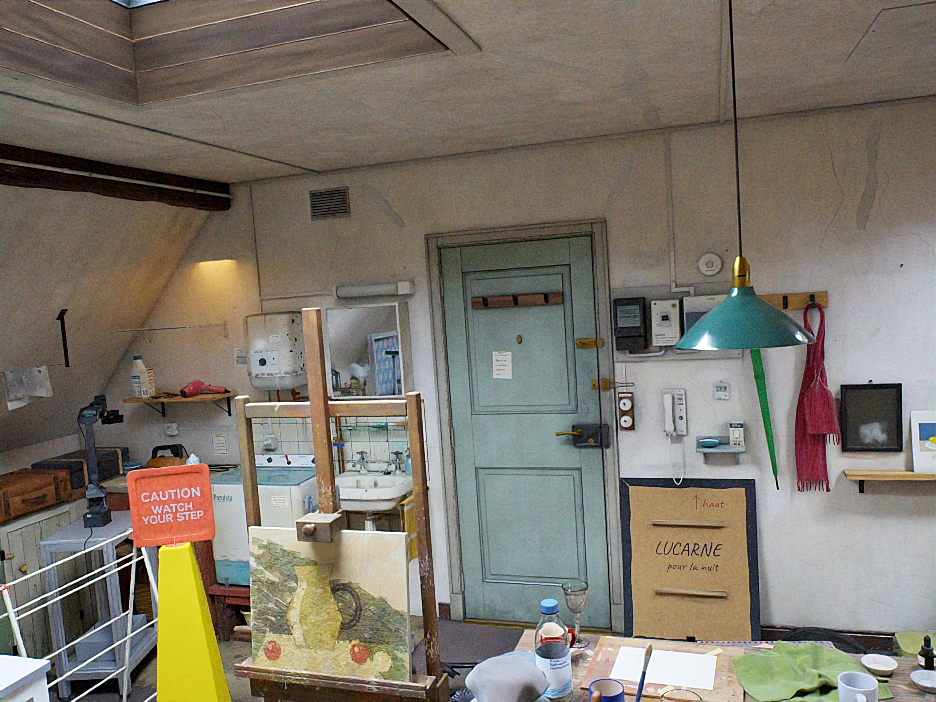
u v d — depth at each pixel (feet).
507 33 6.909
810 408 11.381
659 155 11.861
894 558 11.397
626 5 6.391
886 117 10.832
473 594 13.623
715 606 11.962
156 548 12.983
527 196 12.578
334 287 13.571
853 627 11.679
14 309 12.021
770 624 12.054
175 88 8.054
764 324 5.229
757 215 11.508
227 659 12.741
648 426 12.348
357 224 13.584
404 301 13.455
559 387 12.759
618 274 12.248
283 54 7.619
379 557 6.354
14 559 12.374
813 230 11.287
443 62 7.658
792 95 10.105
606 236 12.185
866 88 9.953
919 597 11.342
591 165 12.202
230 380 14.763
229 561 13.328
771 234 11.474
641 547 12.382
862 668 6.428
